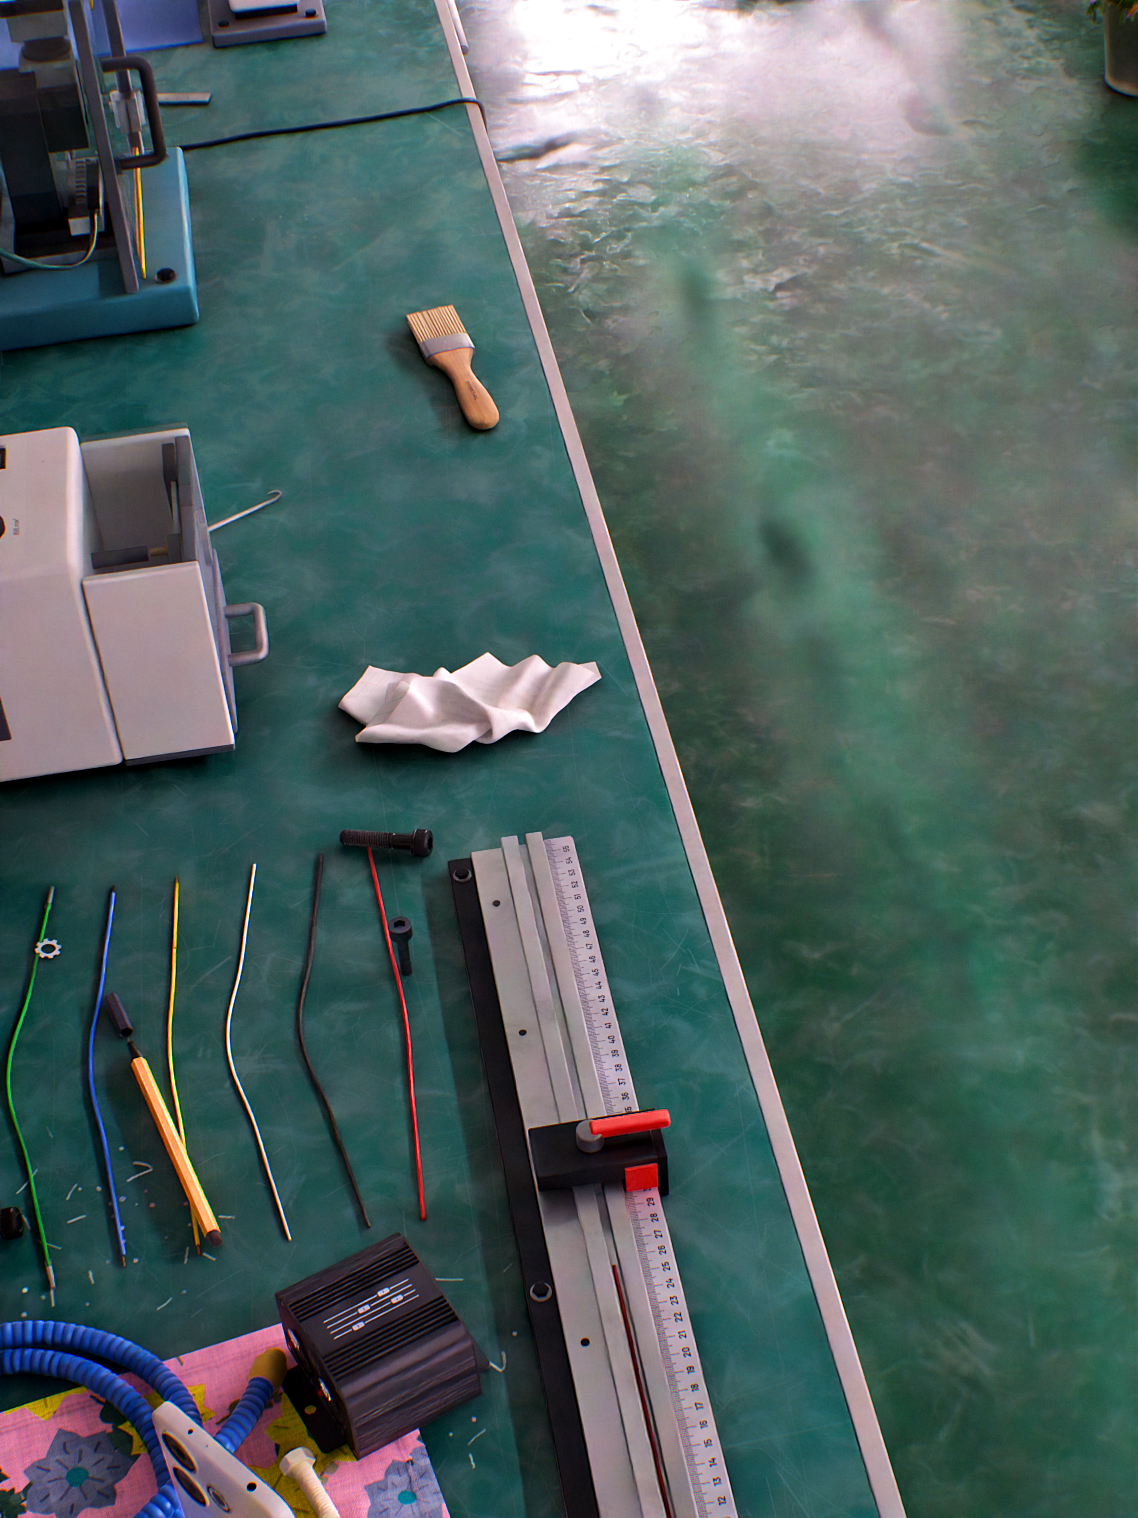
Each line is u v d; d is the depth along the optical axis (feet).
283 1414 3.593
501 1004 4.153
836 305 10.768
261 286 6.157
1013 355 10.366
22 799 4.699
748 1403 3.563
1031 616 8.992
